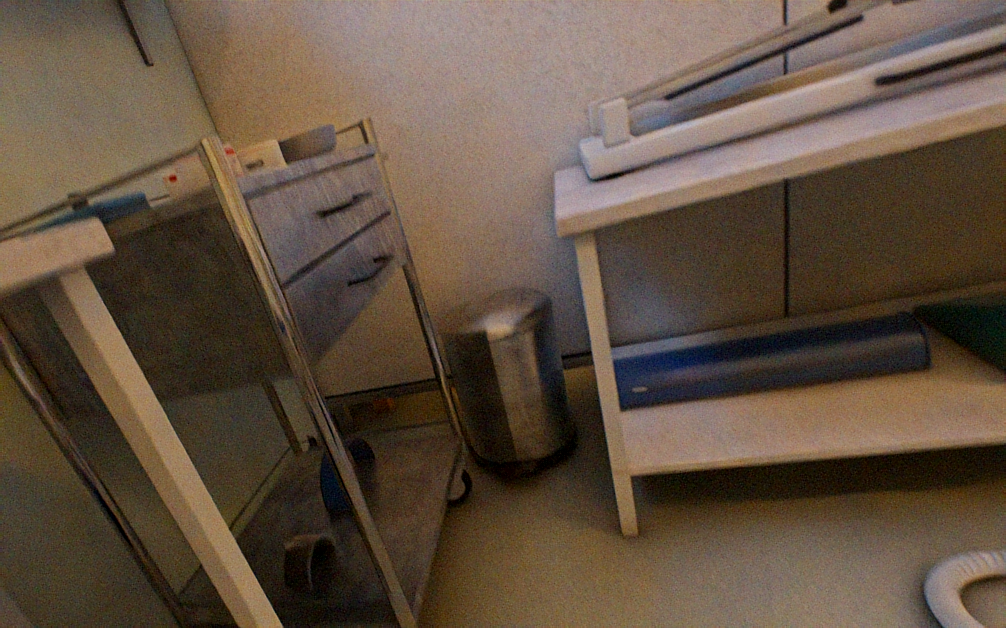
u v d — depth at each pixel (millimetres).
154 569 884
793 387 996
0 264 341
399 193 1351
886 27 976
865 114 728
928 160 1050
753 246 1200
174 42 1296
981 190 1050
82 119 1010
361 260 812
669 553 948
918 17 959
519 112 1195
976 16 903
